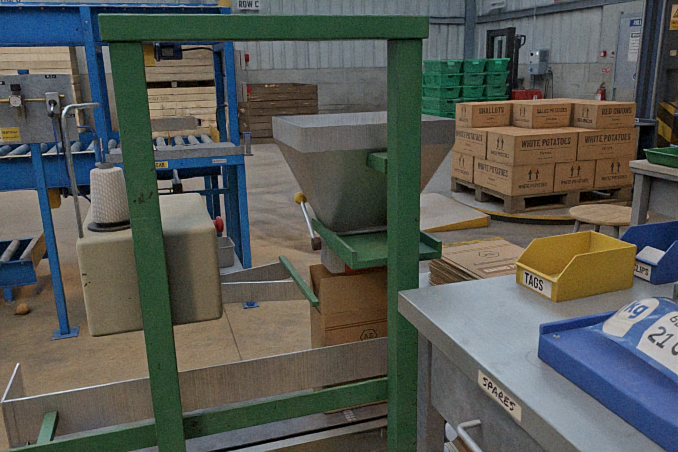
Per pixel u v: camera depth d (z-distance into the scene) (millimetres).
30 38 3050
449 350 892
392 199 1138
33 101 2573
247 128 9987
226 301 1329
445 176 6767
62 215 5339
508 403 746
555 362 777
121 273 1041
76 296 3409
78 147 3458
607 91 9486
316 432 1487
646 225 1165
